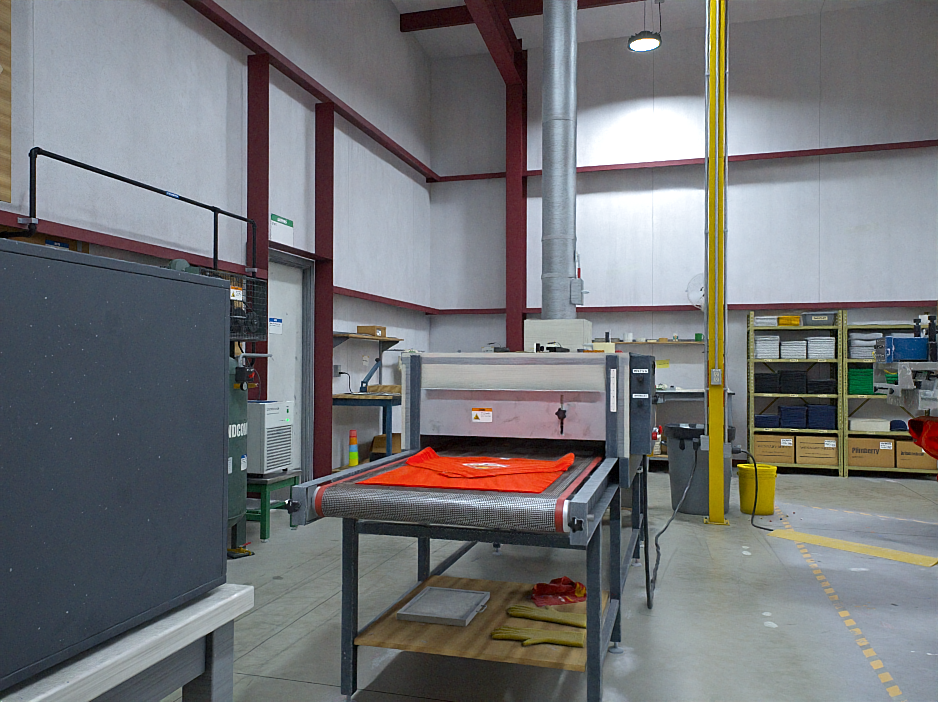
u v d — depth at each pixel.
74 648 0.721
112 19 4.355
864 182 8.307
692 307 8.598
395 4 8.528
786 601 3.747
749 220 8.631
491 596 3.023
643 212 8.965
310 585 3.965
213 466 0.928
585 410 3.000
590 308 8.924
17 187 3.736
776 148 8.563
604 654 2.506
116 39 4.383
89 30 4.189
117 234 4.376
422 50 9.439
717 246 5.564
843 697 2.682
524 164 9.362
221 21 5.232
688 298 8.396
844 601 3.760
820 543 4.937
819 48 8.458
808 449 8.020
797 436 8.052
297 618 3.456
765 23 8.620
